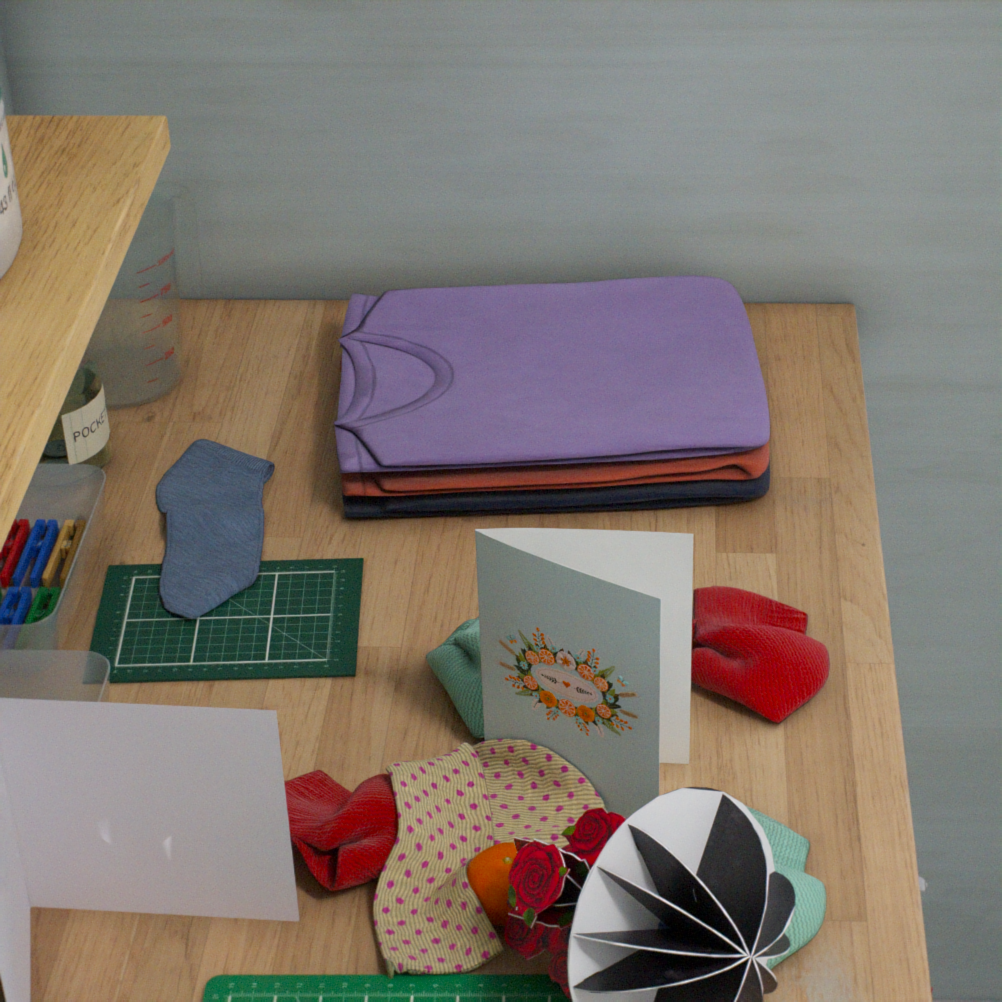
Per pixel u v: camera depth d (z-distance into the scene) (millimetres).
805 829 1417
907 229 1904
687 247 1927
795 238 1915
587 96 1857
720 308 1827
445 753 1486
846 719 1501
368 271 1961
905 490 2048
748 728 1496
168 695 1543
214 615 1610
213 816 1325
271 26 1841
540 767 1438
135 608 1619
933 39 1809
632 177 1894
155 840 1341
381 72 1857
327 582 1637
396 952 1330
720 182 1891
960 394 1989
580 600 1354
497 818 1429
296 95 1874
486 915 1334
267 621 1602
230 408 1836
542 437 1684
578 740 1417
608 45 1831
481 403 1734
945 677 2162
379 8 1826
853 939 1340
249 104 1881
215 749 1296
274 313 1958
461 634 1531
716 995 1213
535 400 1735
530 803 1439
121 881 1362
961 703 2178
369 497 1710
